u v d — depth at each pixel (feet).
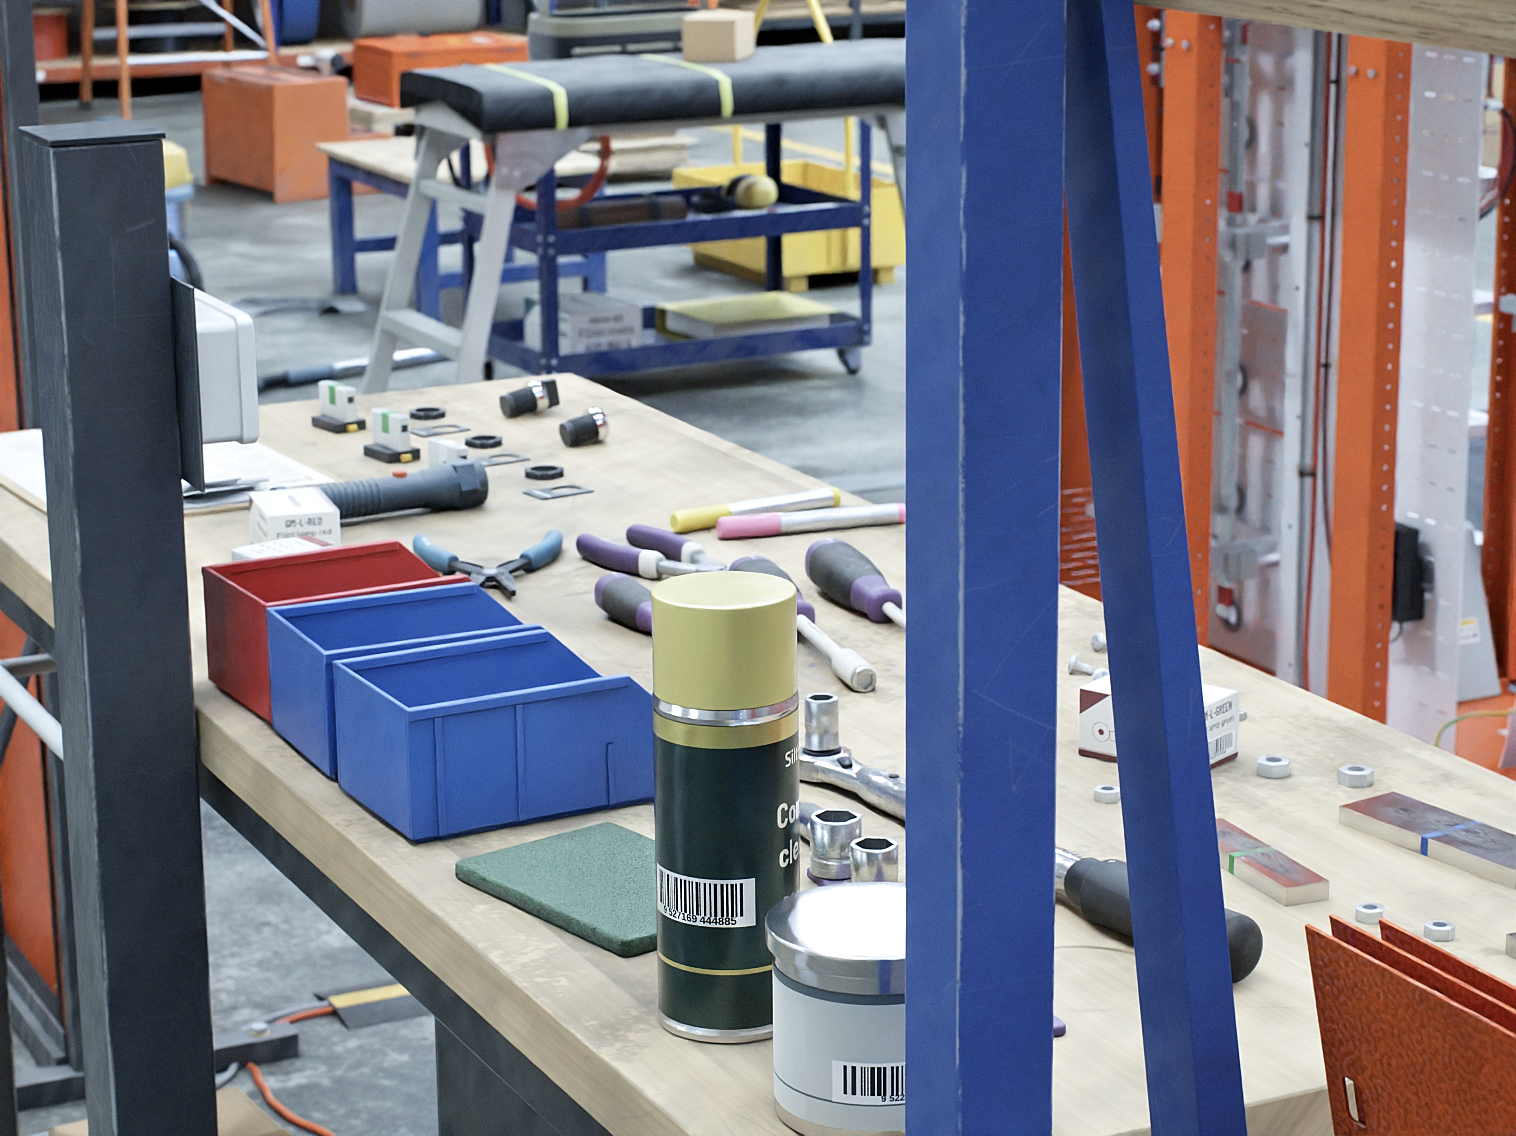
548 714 5.796
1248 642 15.973
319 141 33.458
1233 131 14.857
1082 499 16.184
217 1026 12.655
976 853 3.793
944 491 3.708
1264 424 15.629
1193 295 14.468
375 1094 12.022
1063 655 6.826
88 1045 6.747
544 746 5.806
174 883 6.582
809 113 21.938
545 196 23.000
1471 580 15.671
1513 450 15.699
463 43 37.751
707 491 8.266
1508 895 5.444
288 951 13.405
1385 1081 3.835
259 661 6.404
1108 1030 4.913
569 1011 5.007
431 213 26.265
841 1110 4.512
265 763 6.191
